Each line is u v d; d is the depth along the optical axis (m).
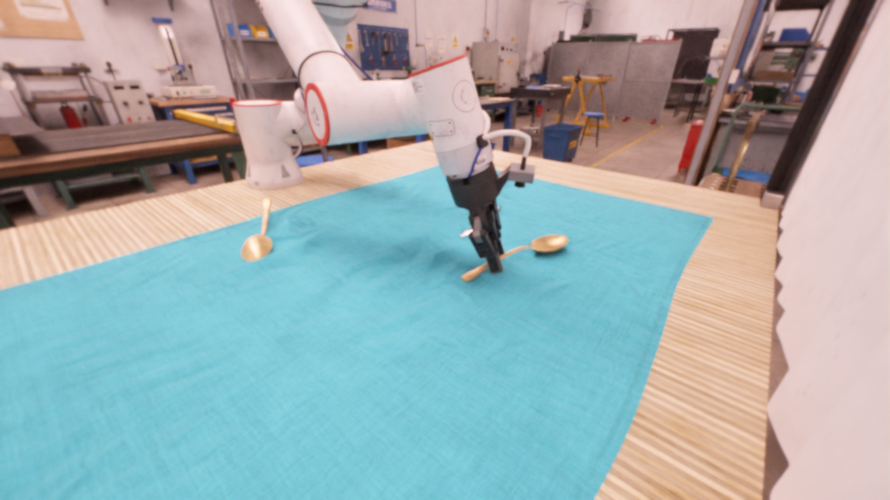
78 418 0.349
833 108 0.750
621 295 0.547
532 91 5.054
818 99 0.803
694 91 8.622
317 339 0.452
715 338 0.465
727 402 0.377
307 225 0.760
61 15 3.106
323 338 0.454
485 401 0.373
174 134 1.876
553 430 0.345
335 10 0.711
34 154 1.465
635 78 7.677
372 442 0.331
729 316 0.507
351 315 0.495
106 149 1.603
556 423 0.352
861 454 0.213
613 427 0.349
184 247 0.665
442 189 0.985
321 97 0.443
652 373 0.411
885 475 0.171
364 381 0.394
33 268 0.594
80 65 2.911
